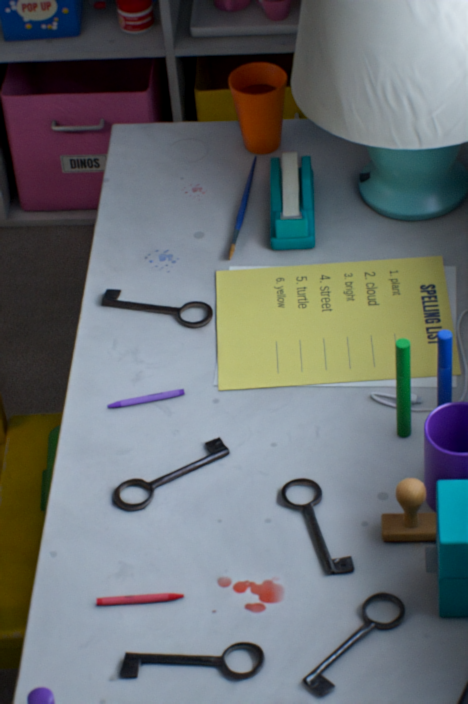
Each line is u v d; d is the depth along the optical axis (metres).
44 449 2.527
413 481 1.915
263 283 2.283
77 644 1.884
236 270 2.306
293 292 2.266
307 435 2.084
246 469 2.051
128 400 2.136
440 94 2.149
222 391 2.148
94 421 2.126
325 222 2.368
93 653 1.874
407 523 1.944
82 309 2.275
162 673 1.849
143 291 2.292
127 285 2.303
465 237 2.325
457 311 2.222
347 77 2.167
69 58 3.358
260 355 2.186
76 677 1.853
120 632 1.892
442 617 1.876
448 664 1.832
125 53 3.345
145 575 1.947
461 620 1.872
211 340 2.215
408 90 2.145
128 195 2.441
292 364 2.170
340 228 2.357
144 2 3.343
